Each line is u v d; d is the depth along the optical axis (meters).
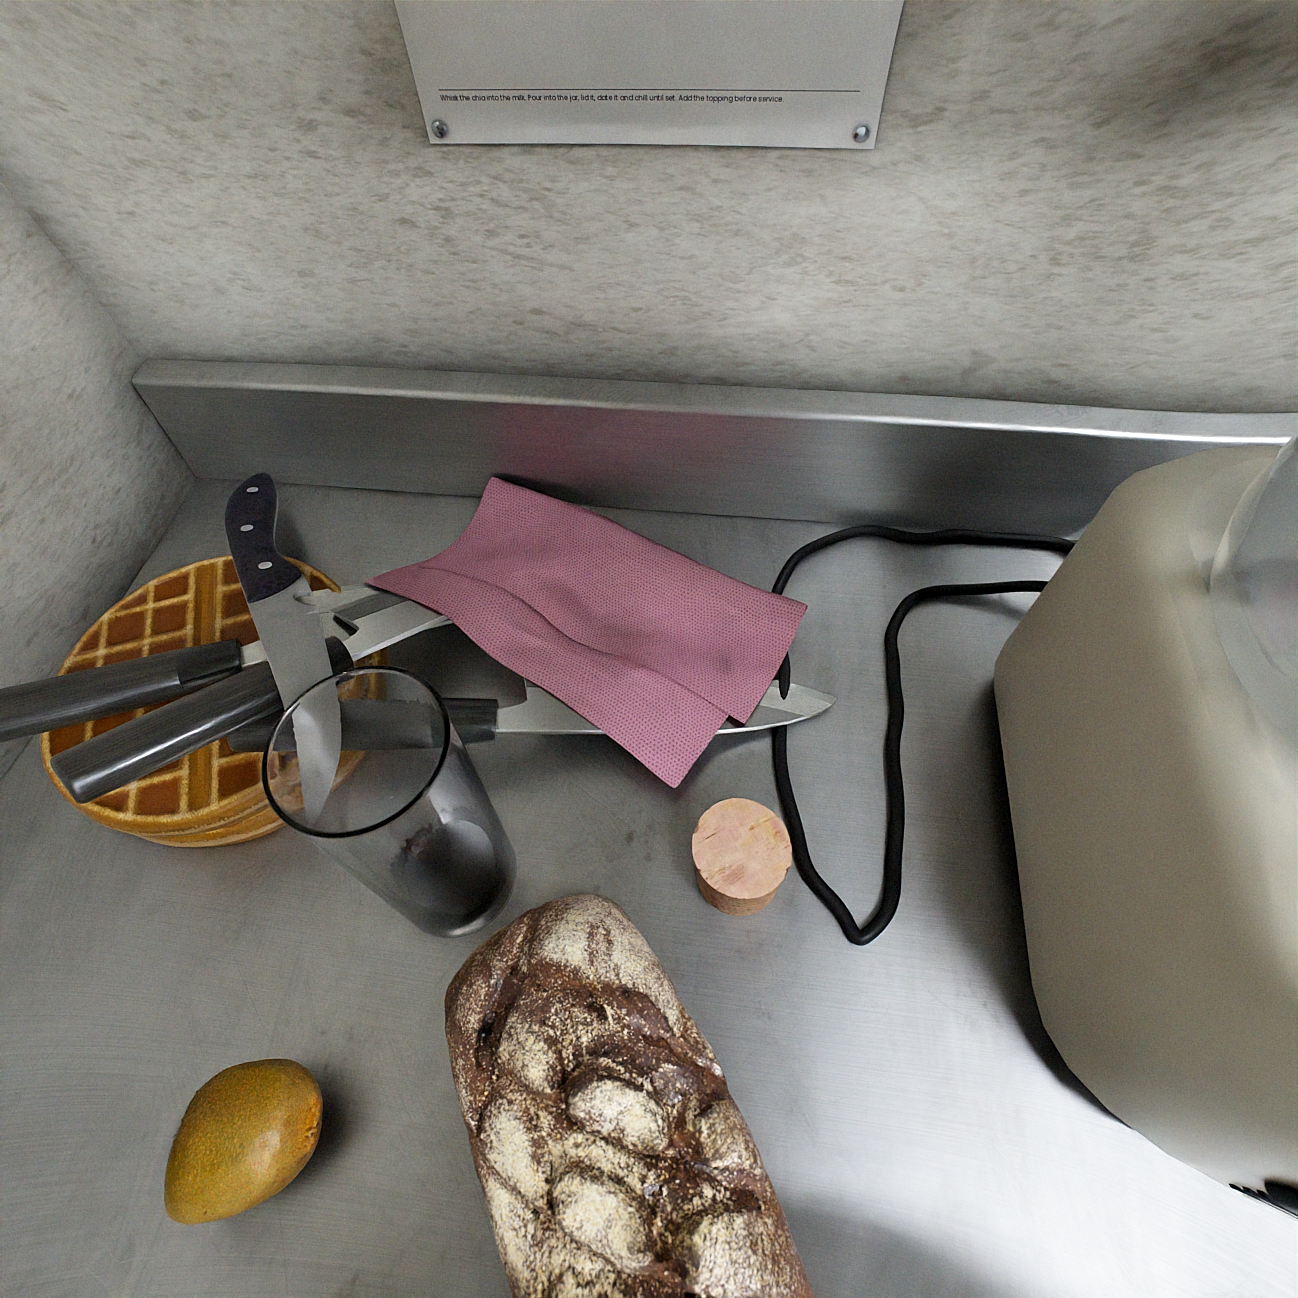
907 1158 0.310
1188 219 0.358
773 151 0.358
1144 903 0.254
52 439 0.461
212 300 0.472
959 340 0.423
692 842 0.352
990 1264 0.294
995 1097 0.321
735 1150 0.236
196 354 0.510
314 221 0.420
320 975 0.362
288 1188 0.316
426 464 0.518
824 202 0.374
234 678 0.369
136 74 0.377
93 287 0.478
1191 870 0.233
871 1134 0.315
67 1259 0.316
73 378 0.472
